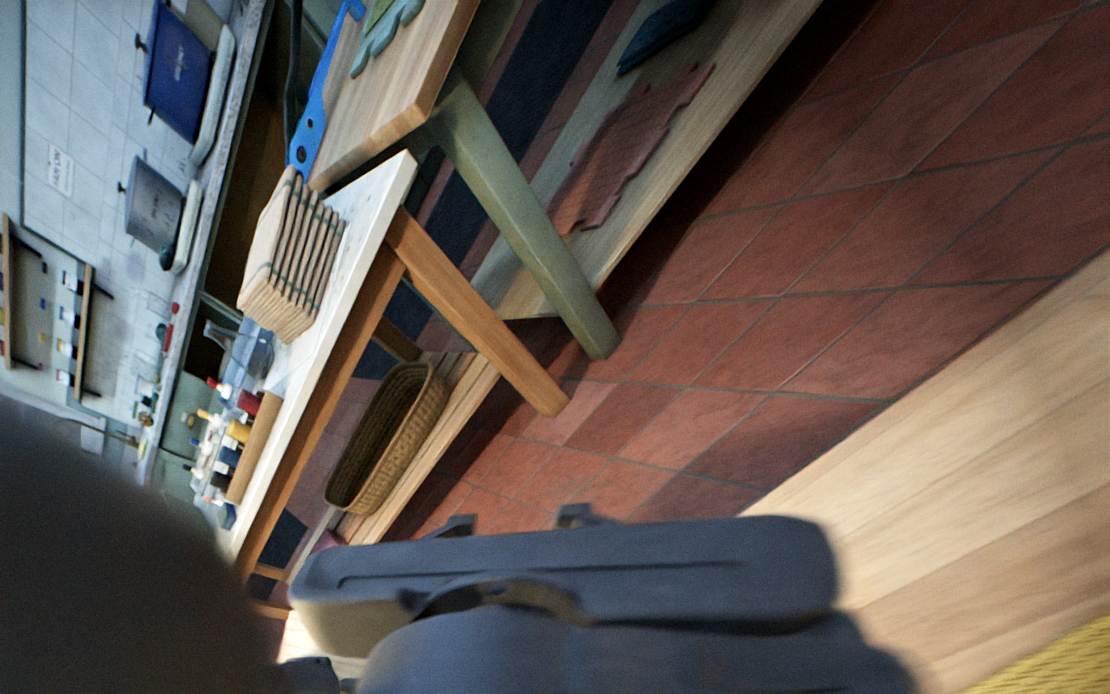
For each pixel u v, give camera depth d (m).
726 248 0.917
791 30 0.708
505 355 1.012
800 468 0.791
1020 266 0.621
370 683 0.116
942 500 0.178
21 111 1.582
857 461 0.199
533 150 1.364
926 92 0.709
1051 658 0.153
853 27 0.787
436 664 0.101
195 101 1.492
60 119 1.624
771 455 0.826
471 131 0.688
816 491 0.209
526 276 1.103
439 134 0.697
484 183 0.748
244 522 1.146
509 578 0.133
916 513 0.183
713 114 0.790
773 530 0.132
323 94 0.903
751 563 0.125
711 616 0.117
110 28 1.502
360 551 0.197
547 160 1.083
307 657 0.743
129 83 1.604
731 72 0.772
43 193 1.756
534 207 0.795
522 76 1.424
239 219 1.975
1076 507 0.154
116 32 1.512
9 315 1.922
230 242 2.029
